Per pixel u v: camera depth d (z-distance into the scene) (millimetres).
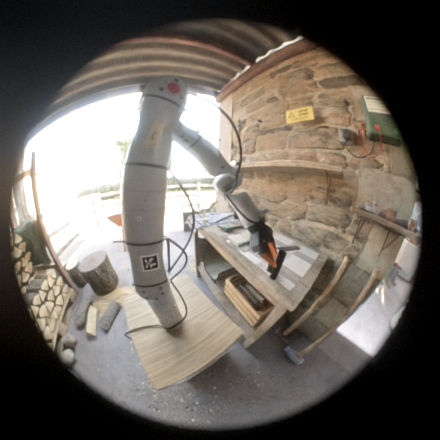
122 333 517
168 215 3771
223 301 850
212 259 1275
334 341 342
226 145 1205
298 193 641
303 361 324
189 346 266
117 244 1842
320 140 395
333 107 223
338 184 393
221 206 1545
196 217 1049
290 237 707
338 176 338
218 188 367
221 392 230
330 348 305
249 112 784
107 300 758
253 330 587
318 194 518
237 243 585
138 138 120
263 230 355
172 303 291
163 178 175
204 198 7599
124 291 940
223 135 1209
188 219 1096
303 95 333
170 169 197
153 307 252
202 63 456
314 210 554
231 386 273
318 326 457
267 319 373
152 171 151
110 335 444
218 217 1040
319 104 286
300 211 648
